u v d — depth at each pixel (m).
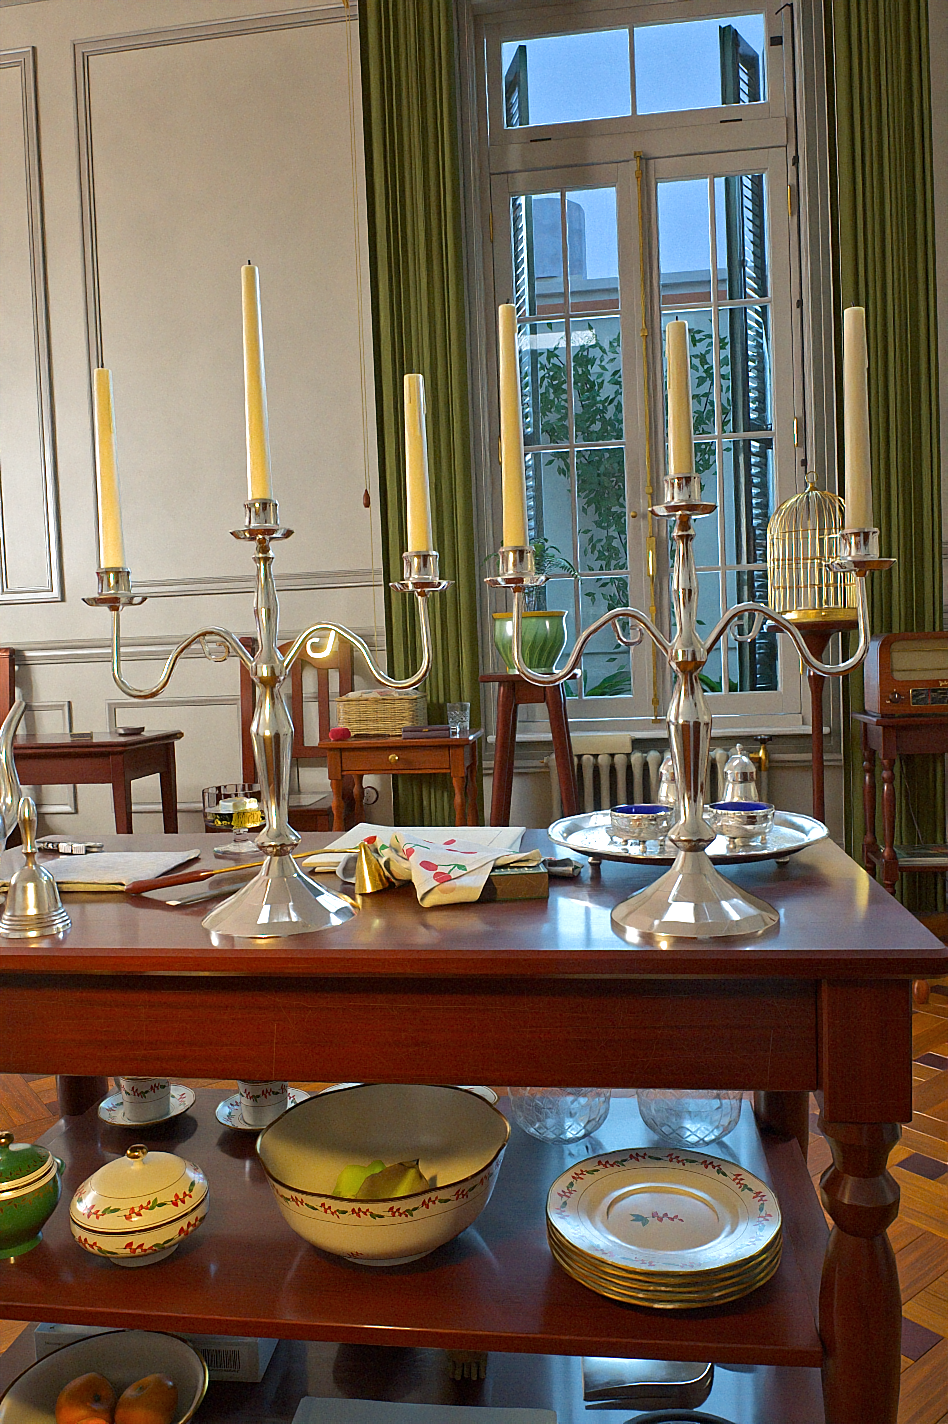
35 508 4.184
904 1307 1.492
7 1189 0.951
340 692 3.957
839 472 3.525
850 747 3.572
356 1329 0.853
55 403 4.143
